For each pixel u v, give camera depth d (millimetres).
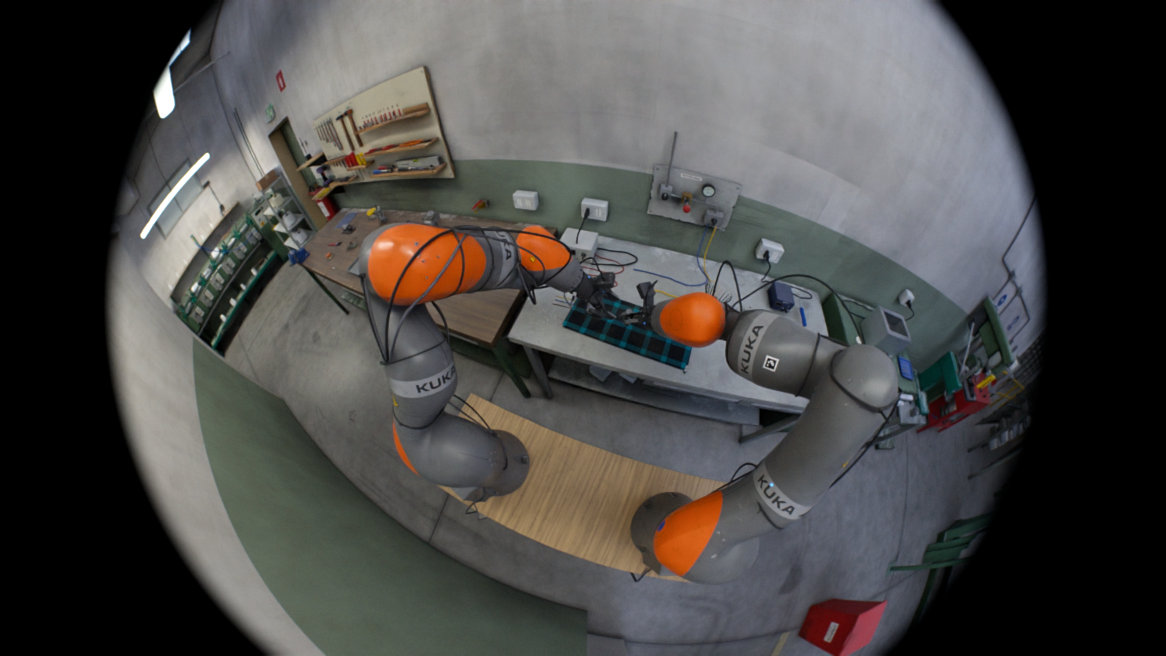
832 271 995
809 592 604
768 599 701
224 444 375
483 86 893
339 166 1463
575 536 641
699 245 1238
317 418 1559
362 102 978
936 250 508
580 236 1257
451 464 430
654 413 1680
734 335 430
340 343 2050
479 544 1156
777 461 289
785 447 284
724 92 666
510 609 727
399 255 301
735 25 452
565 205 1320
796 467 248
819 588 587
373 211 1680
